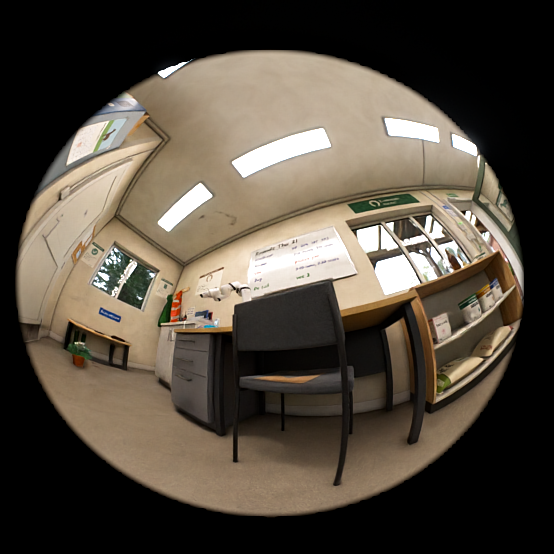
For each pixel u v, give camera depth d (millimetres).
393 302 403
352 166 1183
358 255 1203
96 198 502
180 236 2265
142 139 431
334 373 446
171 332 1372
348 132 748
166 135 654
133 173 872
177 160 1045
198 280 2306
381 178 1217
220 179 1436
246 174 1377
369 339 776
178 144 839
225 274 1997
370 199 1463
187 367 709
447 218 714
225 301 1714
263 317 509
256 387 403
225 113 597
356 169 1208
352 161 1116
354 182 1397
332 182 1462
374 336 768
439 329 393
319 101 422
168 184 1330
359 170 1210
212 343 749
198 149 986
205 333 807
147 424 263
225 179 1446
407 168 887
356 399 629
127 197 1252
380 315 542
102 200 645
